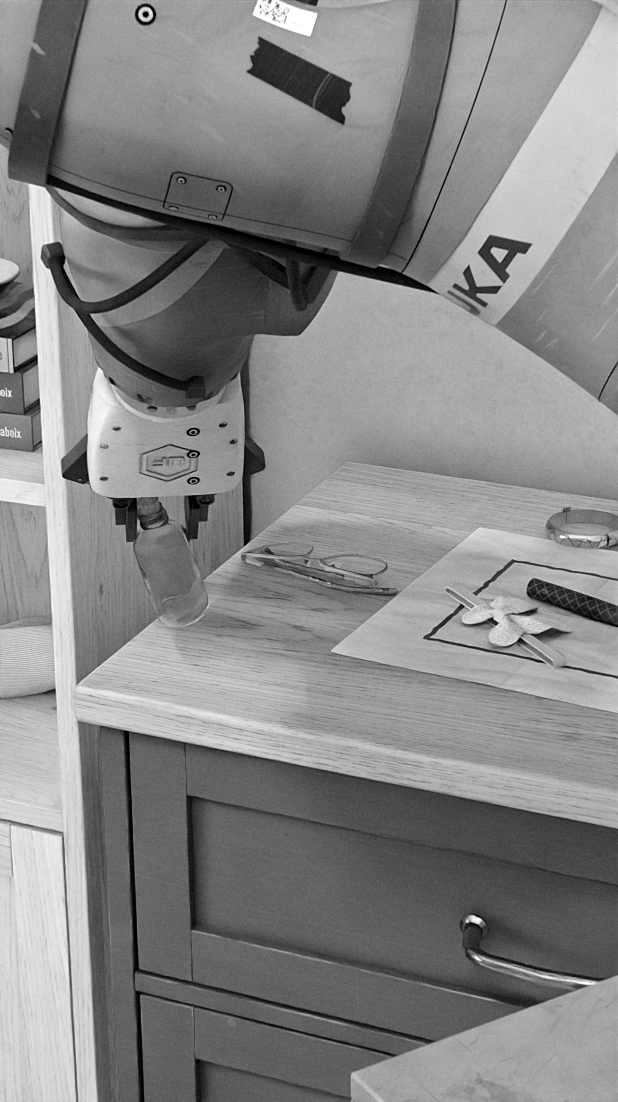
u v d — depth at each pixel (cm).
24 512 224.4
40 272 177.3
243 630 175.8
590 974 160.4
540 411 203.3
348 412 211.0
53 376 180.2
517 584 183.1
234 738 162.9
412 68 91.9
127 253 130.4
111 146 93.1
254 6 92.7
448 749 157.8
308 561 185.8
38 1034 205.4
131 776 169.5
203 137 92.5
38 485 184.9
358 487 203.0
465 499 200.1
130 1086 180.1
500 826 158.2
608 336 94.4
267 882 168.9
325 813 163.7
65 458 155.8
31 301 197.4
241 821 167.9
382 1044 168.7
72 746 192.3
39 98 91.9
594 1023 124.1
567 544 189.6
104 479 153.3
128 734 169.0
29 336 191.0
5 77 92.4
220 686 167.0
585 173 92.4
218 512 210.2
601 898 157.8
